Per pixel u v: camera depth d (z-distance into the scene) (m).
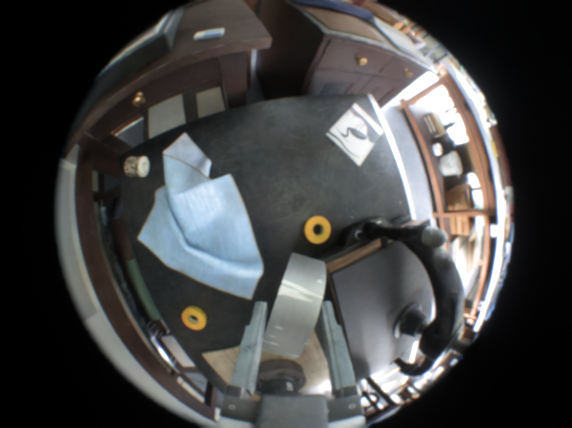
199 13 0.194
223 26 0.207
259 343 0.113
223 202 0.365
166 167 0.330
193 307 0.346
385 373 0.456
